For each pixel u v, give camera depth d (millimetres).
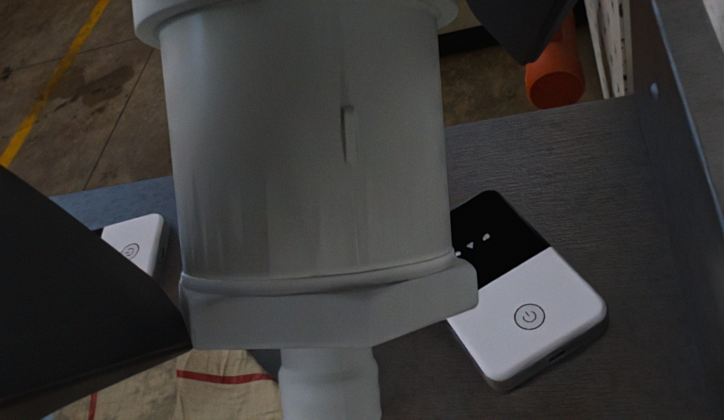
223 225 79
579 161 373
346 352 91
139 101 2374
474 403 302
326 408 90
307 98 76
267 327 78
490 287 322
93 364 70
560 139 388
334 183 77
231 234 79
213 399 346
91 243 90
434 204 85
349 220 77
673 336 292
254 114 77
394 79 80
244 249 78
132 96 2414
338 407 90
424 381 318
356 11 77
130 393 371
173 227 454
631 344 296
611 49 549
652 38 280
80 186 2147
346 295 76
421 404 311
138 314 87
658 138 308
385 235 79
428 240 83
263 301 78
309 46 76
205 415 342
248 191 78
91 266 85
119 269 92
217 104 78
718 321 222
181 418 346
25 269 72
